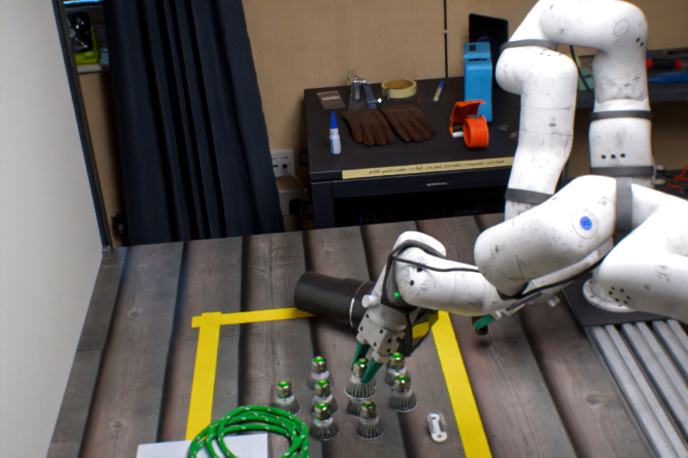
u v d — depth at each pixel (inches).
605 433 64.02
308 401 69.29
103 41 123.69
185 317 80.18
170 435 67.15
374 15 115.27
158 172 119.92
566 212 47.44
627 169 65.10
